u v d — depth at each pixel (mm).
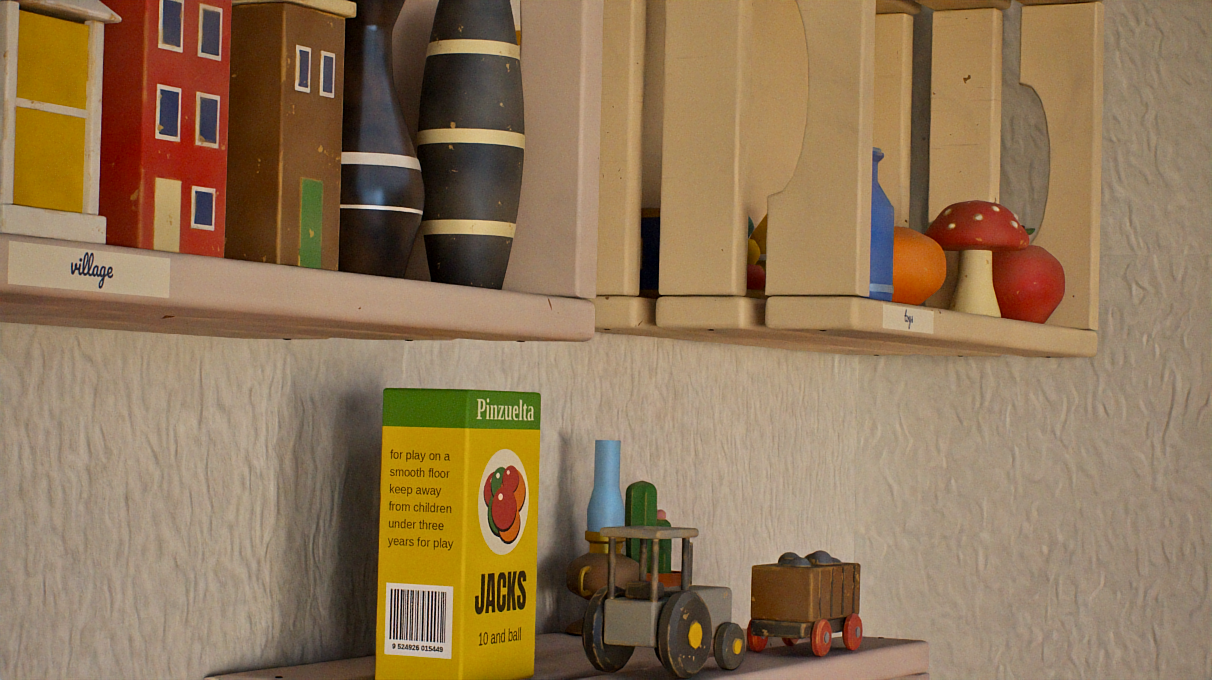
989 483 1216
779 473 1167
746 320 926
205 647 784
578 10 723
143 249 550
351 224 647
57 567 722
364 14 656
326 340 841
